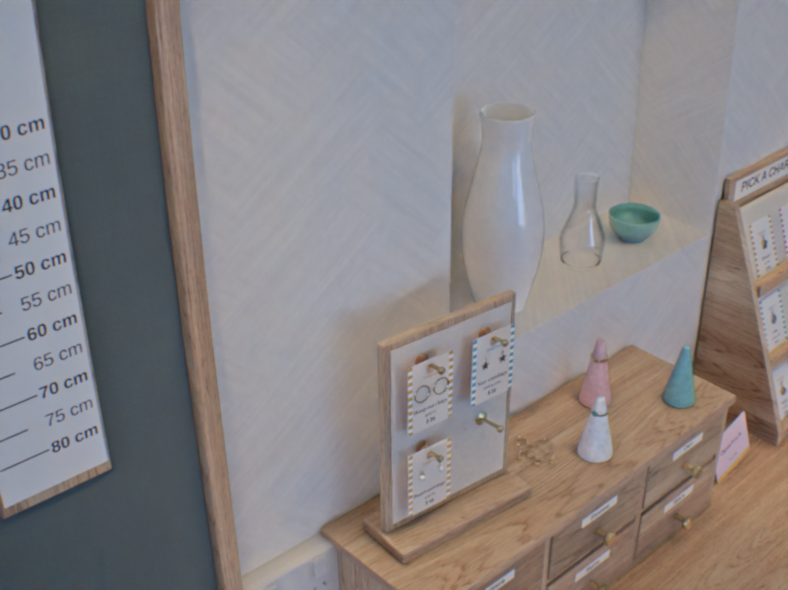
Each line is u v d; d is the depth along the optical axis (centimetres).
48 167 69.7
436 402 98.5
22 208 69.4
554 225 141.0
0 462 75.1
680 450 121.9
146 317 80.4
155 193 77.0
